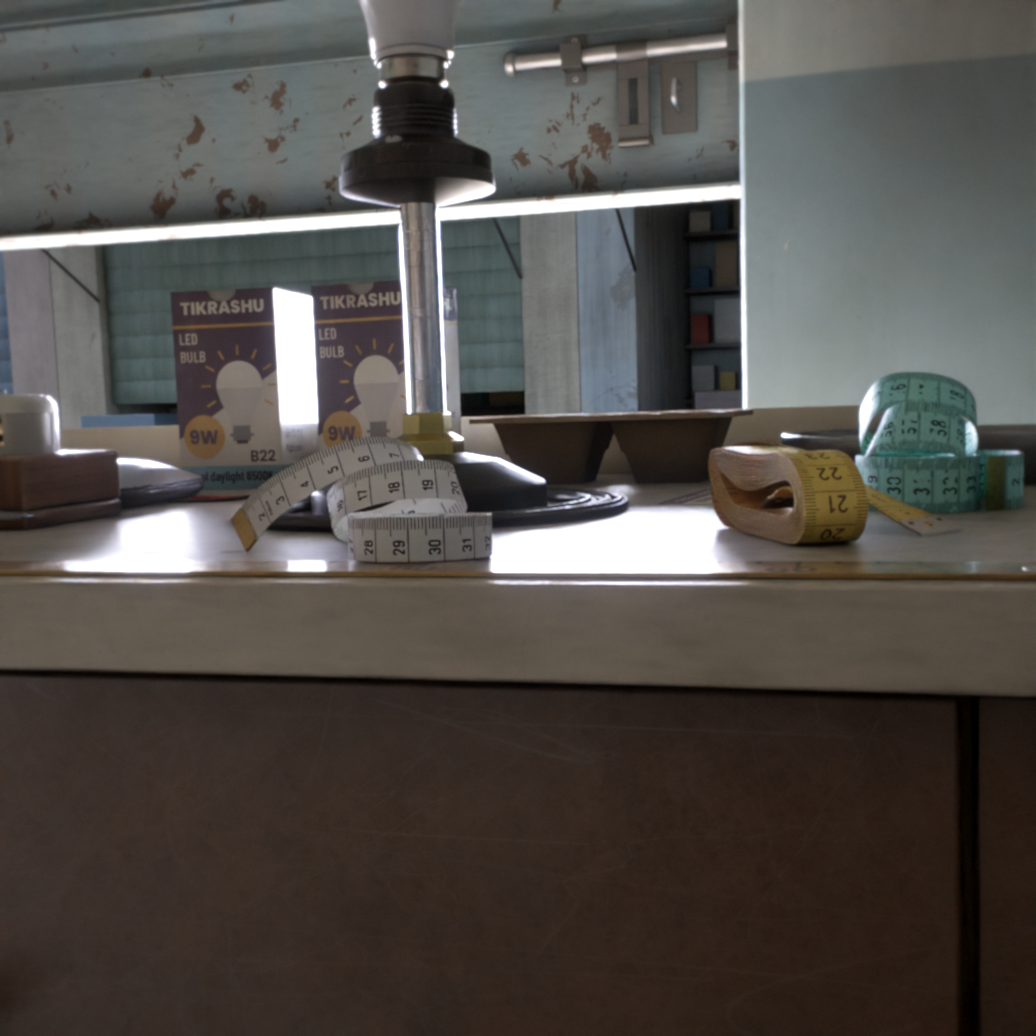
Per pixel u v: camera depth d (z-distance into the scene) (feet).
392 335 2.349
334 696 1.135
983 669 0.942
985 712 0.992
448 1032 1.140
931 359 3.314
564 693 1.079
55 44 4.838
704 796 1.057
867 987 1.038
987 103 3.219
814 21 3.305
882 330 3.338
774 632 0.979
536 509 1.589
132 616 1.124
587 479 2.317
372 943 1.150
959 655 0.945
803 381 3.403
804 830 1.038
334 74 4.538
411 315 1.706
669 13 4.235
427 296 1.701
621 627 1.010
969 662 0.944
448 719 1.109
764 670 0.984
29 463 1.683
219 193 4.700
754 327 3.421
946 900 1.015
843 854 1.032
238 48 4.657
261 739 1.158
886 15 3.259
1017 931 1.003
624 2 4.284
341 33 4.550
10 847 1.241
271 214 4.655
